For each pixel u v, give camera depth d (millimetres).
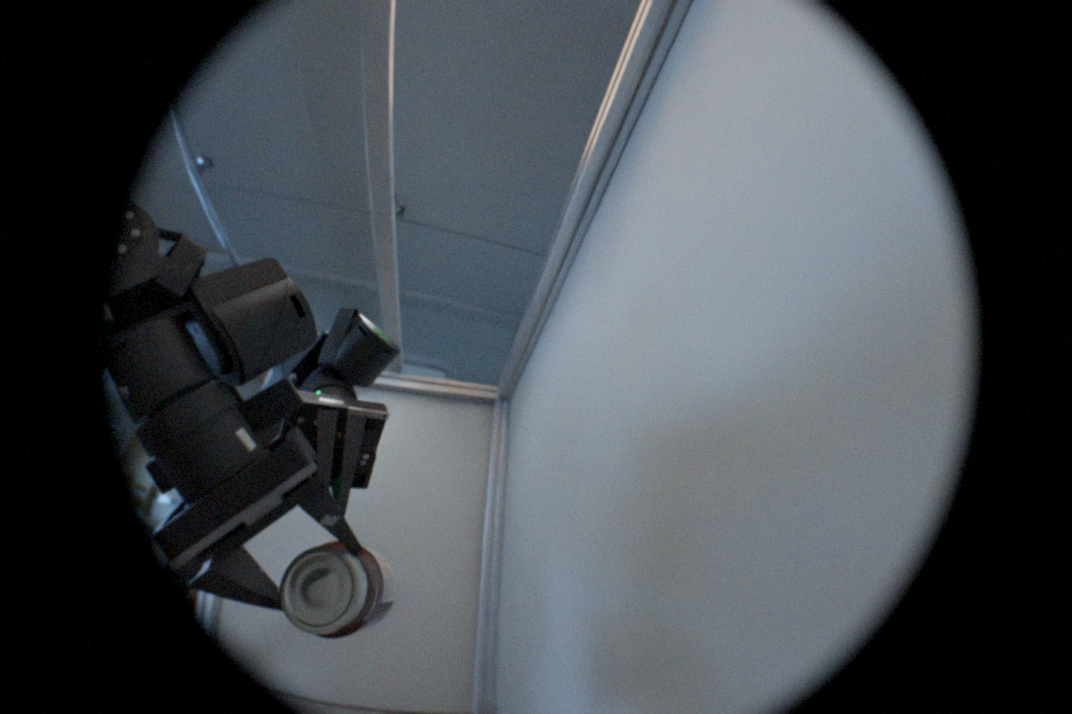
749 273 236
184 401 186
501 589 825
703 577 229
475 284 1334
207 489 188
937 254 124
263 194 1055
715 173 285
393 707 693
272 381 489
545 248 1164
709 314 271
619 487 364
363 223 1142
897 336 140
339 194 1054
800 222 199
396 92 816
